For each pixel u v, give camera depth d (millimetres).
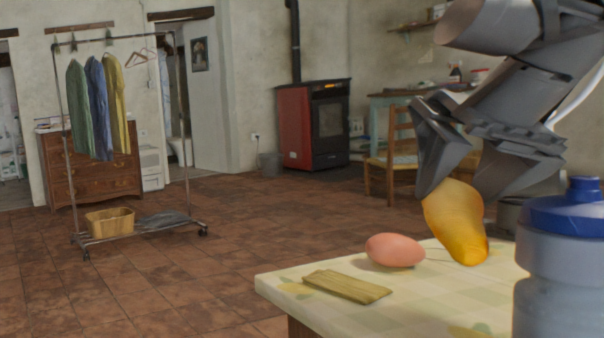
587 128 3000
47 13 4267
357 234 2601
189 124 6177
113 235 2877
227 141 4770
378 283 636
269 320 1816
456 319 529
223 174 4821
